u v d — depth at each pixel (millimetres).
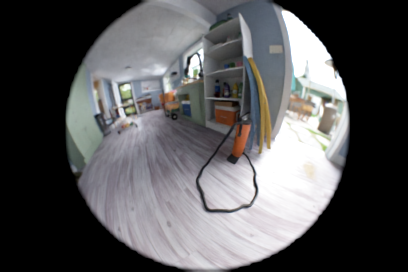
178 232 152
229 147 756
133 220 126
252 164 509
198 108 1100
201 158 638
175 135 1025
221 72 723
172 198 320
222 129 1023
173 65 1968
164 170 506
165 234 127
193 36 857
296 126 1117
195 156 661
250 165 523
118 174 358
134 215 156
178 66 1764
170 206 274
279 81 556
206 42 662
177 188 385
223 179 446
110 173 327
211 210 260
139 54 967
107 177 278
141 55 1038
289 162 442
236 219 210
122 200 197
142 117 2338
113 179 295
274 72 551
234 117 879
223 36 571
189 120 1583
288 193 233
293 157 473
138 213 178
